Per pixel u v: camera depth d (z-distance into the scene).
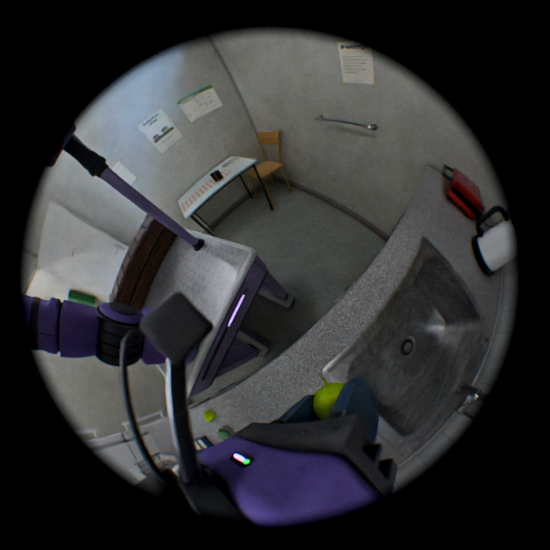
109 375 0.540
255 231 1.640
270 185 1.896
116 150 0.416
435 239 0.233
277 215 1.623
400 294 0.244
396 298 0.246
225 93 0.587
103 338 0.120
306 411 0.078
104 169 0.098
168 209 1.282
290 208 1.601
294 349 0.292
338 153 0.795
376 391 0.287
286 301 1.045
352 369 0.351
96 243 0.719
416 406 0.149
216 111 0.735
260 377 0.289
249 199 1.916
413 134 0.232
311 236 1.383
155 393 0.856
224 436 0.213
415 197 0.291
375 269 0.288
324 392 0.078
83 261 0.645
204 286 0.381
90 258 0.716
